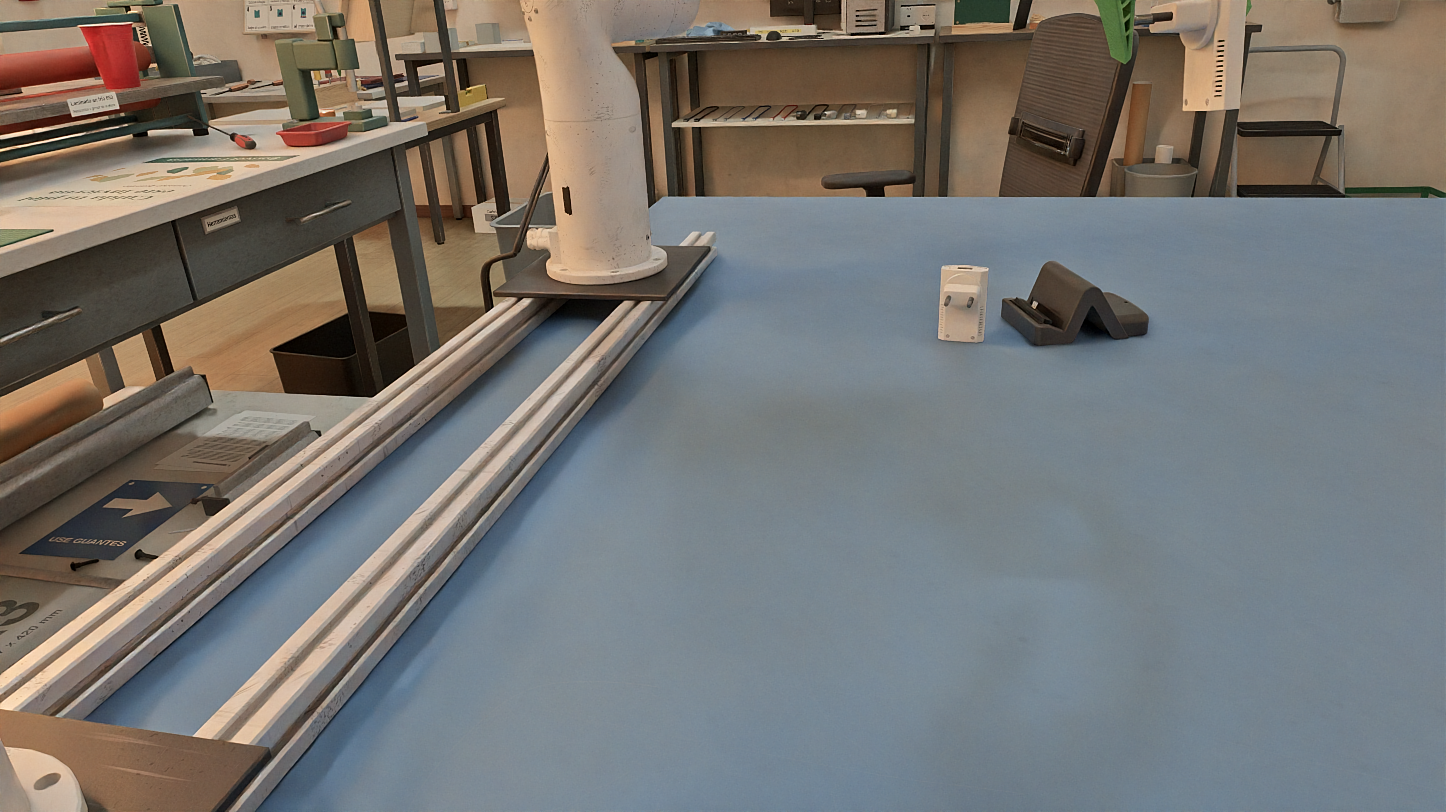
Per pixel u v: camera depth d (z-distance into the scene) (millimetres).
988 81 4523
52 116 1691
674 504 630
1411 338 832
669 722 447
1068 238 1173
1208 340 849
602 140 921
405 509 641
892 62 4577
